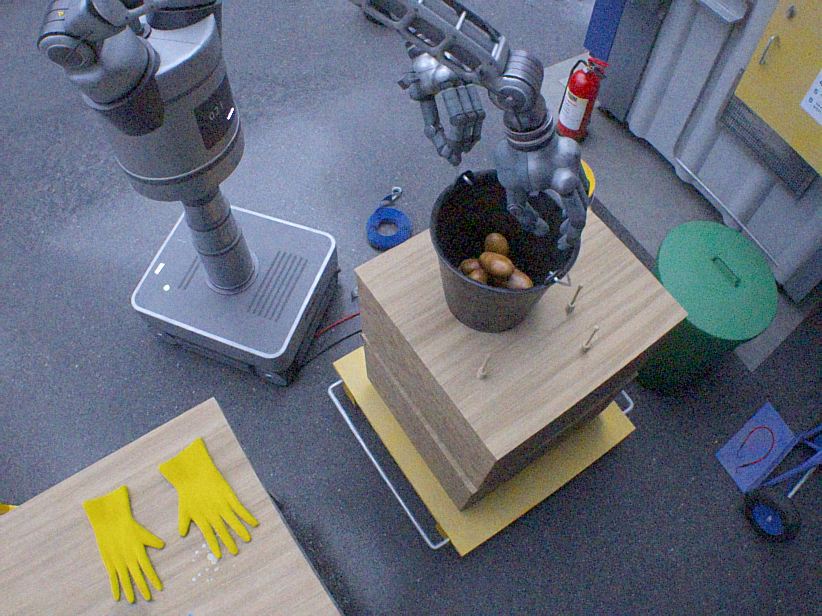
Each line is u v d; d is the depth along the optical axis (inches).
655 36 91.61
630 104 106.33
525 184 38.47
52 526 43.18
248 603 41.54
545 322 54.54
